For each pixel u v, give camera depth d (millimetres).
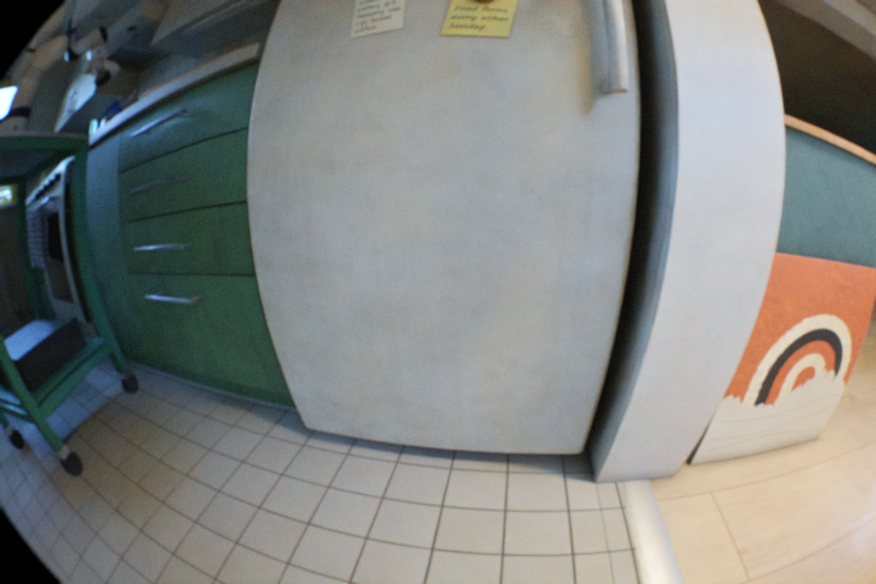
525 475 549
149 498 278
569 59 319
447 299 449
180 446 455
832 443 494
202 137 384
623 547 364
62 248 456
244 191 426
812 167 385
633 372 439
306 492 445
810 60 1373
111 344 503
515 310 451
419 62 327
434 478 531
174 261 479
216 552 241
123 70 541
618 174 376
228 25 560
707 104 284
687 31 243
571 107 346
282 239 425
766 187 315
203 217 443
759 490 429
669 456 488
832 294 443
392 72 332
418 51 320
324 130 364
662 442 473
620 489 501
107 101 608
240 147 396
